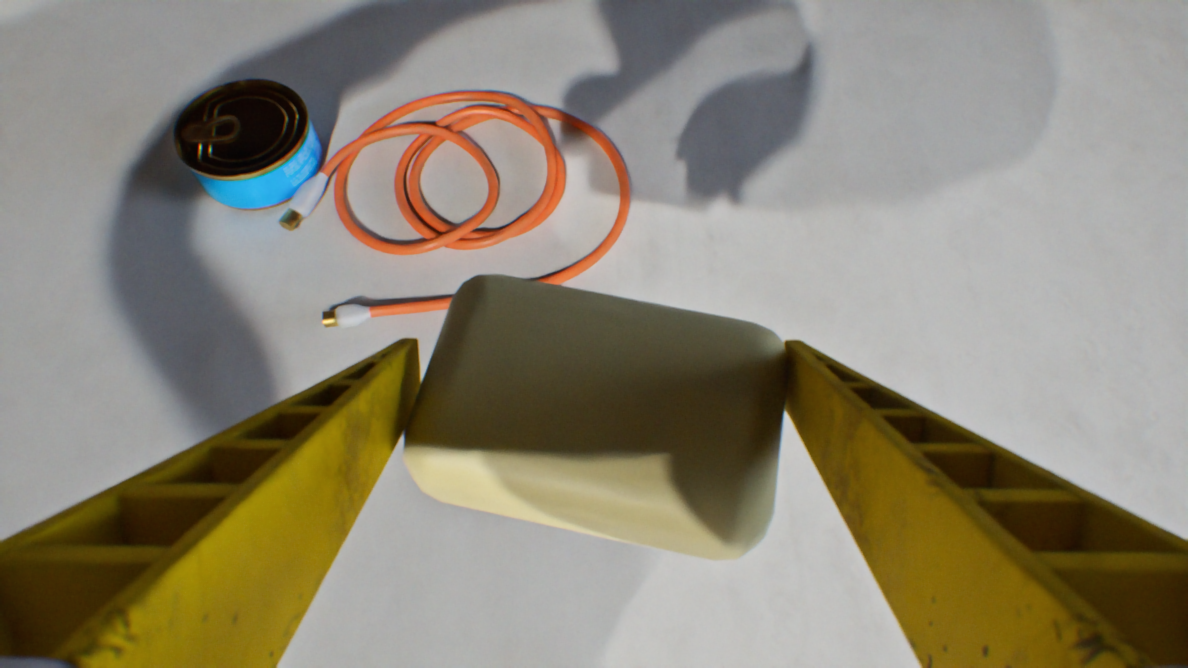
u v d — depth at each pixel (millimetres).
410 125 513
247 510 91
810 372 153
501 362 159
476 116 528
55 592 78
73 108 534
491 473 150
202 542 81
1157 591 77
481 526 398
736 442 151
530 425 153
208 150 473
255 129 482
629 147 525
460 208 498
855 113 544
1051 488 97
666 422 153
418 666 365
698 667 367
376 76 554
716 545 149
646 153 523
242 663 90
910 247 488
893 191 510
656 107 544
